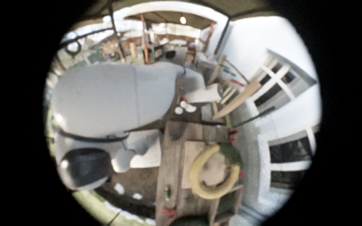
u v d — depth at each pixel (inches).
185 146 15.15
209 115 25.37
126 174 24.55
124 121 2.19
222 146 9.86
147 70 2.80
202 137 16.95
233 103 13.67
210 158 13.68
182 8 19.26
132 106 2.24
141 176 26.94
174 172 11.49
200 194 5.40
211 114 25.63
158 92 3.17
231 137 16.75
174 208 5.79
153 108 3.15
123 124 2.23
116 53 136.86
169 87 3.95
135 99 2.27
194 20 42.74
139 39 204.83
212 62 29.78
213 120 23.06
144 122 3.30
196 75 9.22
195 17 33.00
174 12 28.89
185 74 7.91
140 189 21.25
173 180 10.37
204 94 9.58
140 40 210.35
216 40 40.80
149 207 13.90
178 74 7.07
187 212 5.14
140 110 2.60
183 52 172.00
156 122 48.81
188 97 10.52
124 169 7.30
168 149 14.20
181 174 11.40
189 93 10.13
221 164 12.43
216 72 24.01
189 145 14.98
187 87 10.17
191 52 67.16
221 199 6.63
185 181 10.22
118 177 21.08
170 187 9.26
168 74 4.15
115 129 2.05
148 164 18.46
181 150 15.20
